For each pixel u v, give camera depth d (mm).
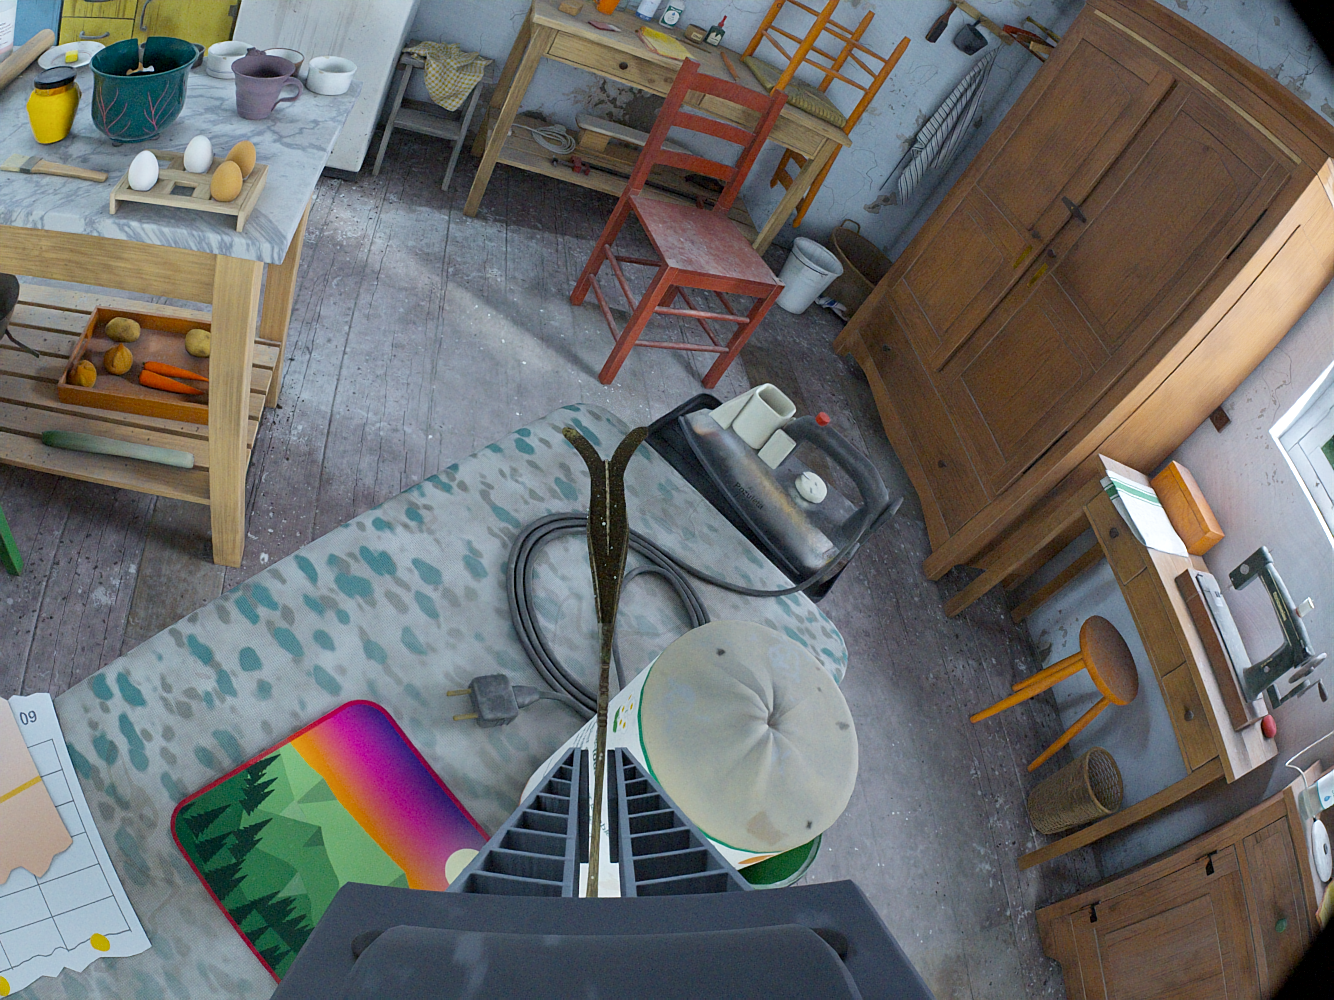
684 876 111
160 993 296
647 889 109
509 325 2187
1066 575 2201
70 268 782
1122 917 1350
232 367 966
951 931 1497
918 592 2241
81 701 385
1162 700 1803
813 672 388
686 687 344
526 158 2408
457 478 651
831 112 2356
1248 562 1386
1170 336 1532
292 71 908
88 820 340
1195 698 1343
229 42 987
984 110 2815
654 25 2334
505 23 2382
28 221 654
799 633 710
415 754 481
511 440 707
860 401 2802
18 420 1065
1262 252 1256
